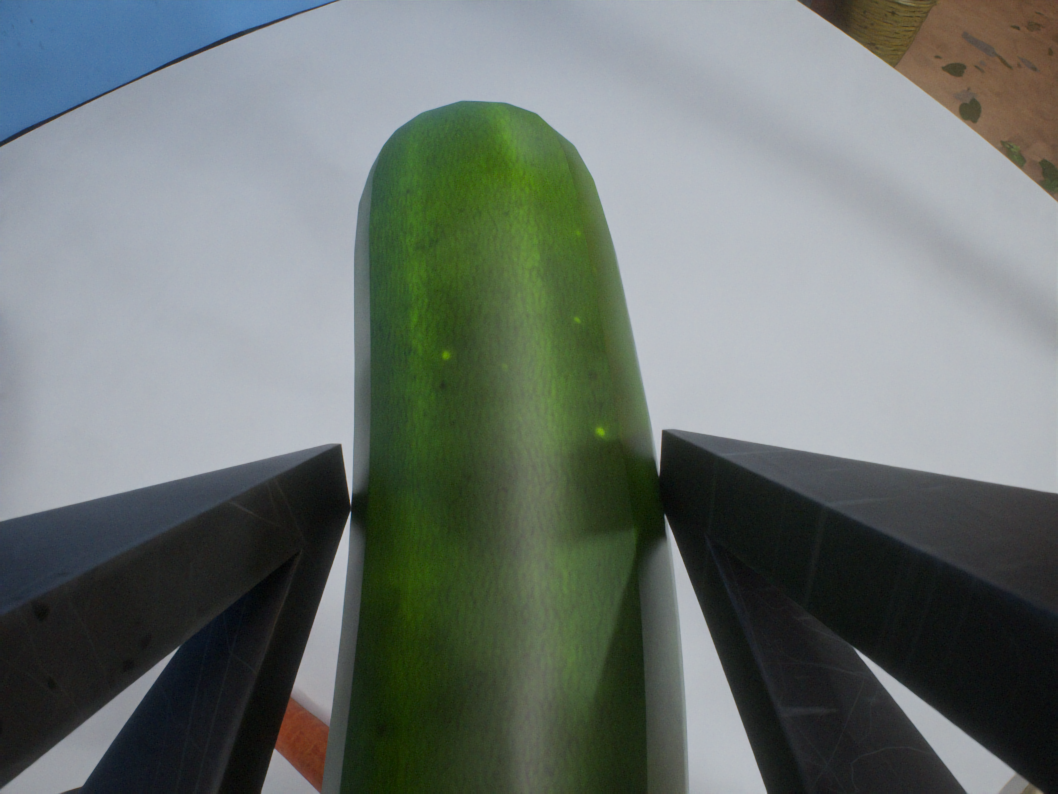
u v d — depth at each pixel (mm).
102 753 327
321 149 549
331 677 357
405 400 94
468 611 81
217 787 61
